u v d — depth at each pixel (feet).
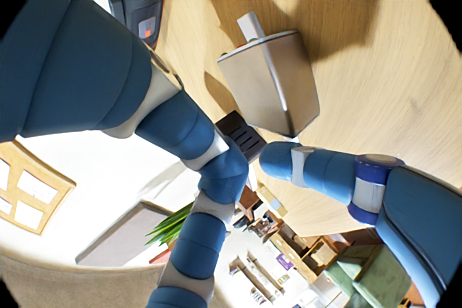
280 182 0.667
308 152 0.181
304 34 0.167
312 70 0.207
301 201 0.593
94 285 2.284
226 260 8.584
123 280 3.519
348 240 4.859
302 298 6.250
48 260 1.119
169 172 2.227
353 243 4.311
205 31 0.348
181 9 0.329
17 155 0.457
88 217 1.584
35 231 0.804
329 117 0.242
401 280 1.314
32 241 0.768
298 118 0.222
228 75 0.264
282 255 7.056
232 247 8.979
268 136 0.498
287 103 0.201
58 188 1.011
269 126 0.272
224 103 0.615
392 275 1.614
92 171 1.319
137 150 1.615
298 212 0.703
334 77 0.180
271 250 7.299
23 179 0.567
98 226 1.823
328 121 0.250
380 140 0.165
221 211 0.187
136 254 3.007
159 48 0.802
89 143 1.135
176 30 0.462
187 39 0.458
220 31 0.307
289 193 0.655
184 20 0.371
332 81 0.189
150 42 0.533
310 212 0.577
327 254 6.398
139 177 1.885
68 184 1.090
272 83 0.189
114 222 2.045
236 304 6.833
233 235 9.388
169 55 0.746
